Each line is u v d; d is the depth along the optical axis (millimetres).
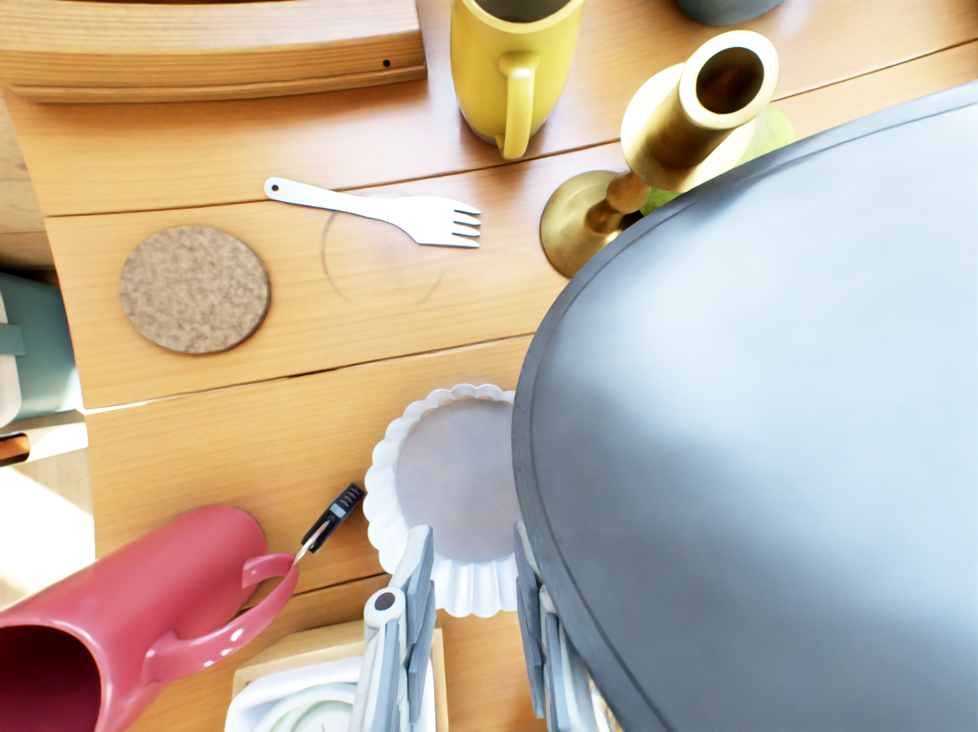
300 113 282
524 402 163
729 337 129
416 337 276
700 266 147
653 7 286
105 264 277
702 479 114
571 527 128
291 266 278
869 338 111
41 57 250
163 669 186
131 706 184
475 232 276
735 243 144
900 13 285
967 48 284
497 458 270
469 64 219
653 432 127
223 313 270
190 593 211
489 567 267
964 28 285
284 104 282
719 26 285
